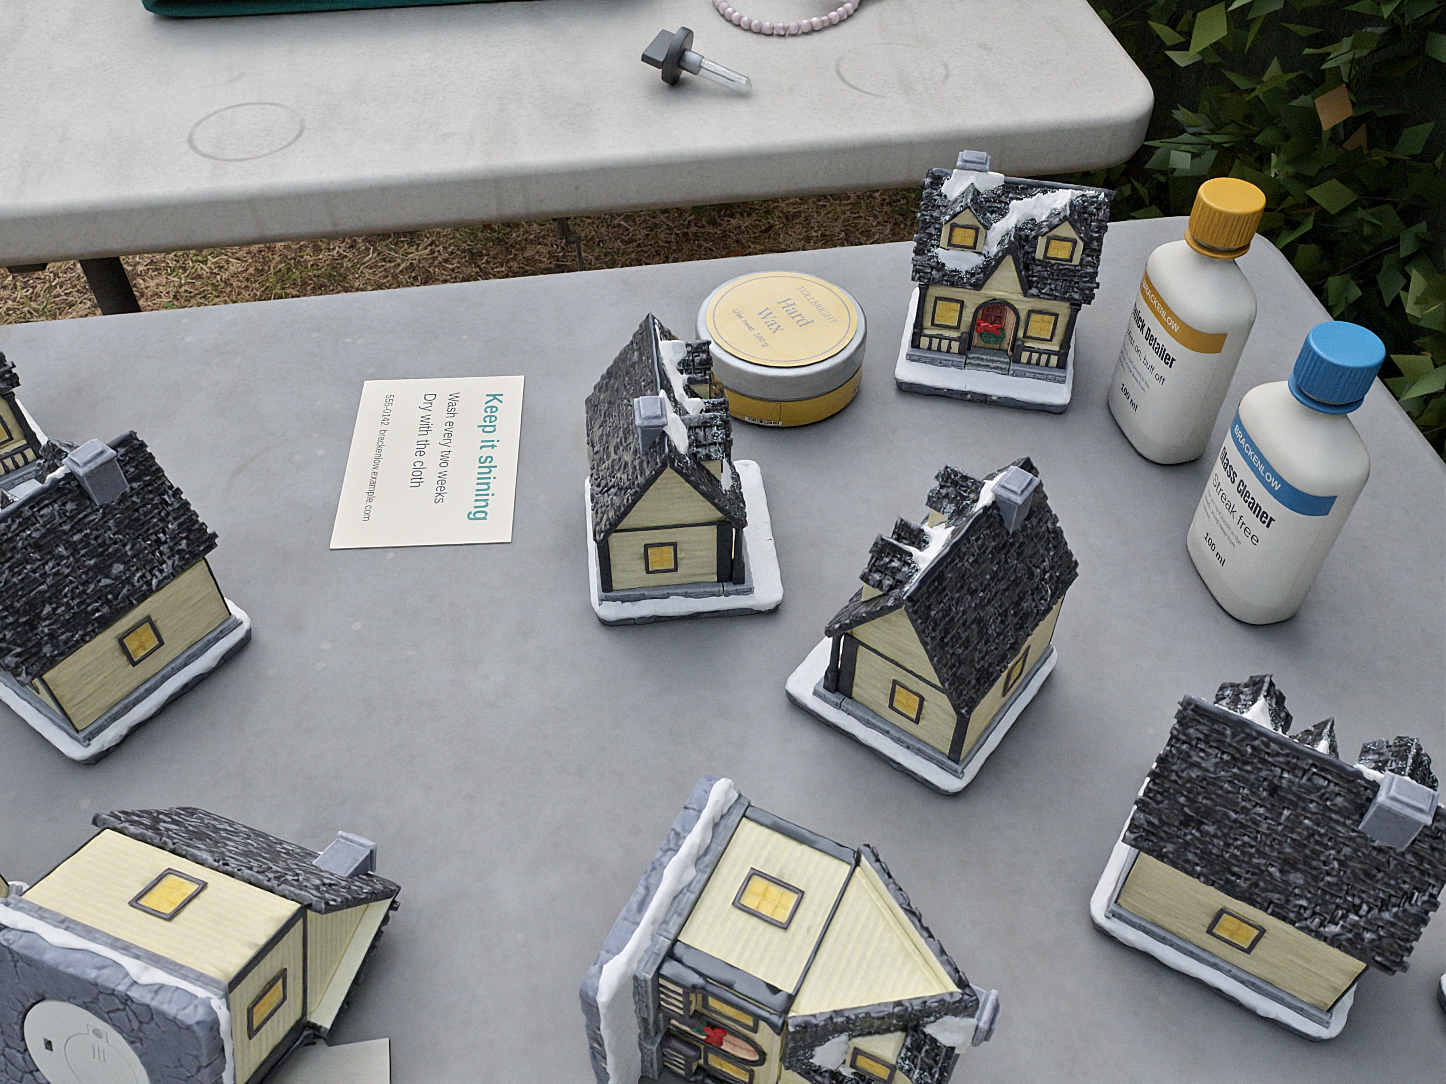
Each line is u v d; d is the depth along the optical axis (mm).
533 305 629
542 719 463
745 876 342
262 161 718
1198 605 500
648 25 829
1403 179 946
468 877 421
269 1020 354
